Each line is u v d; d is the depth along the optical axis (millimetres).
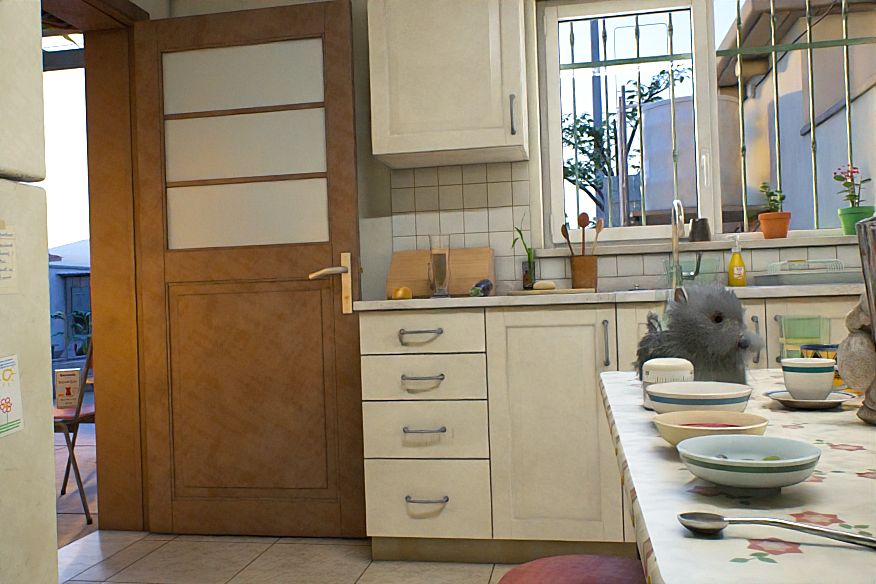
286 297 2913
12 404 1431
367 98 3162
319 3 2889
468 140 2748
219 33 2962
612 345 2419
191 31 2983
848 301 2295
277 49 2938
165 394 3001
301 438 2902
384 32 2805
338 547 2782
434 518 2522
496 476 2485
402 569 2532
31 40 1517
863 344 801
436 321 2521
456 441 2509
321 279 2891
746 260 2888
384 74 2804
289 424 2911
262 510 2928
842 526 468
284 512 2912
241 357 2946
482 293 2544
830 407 914
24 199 1482
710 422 734
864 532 456
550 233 3187
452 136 2758
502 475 2481
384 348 2553
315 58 2910
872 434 751
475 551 2568
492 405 2488
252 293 2938
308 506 2895
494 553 2556
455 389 2509
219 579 2498
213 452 2966
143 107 3019
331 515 2879
